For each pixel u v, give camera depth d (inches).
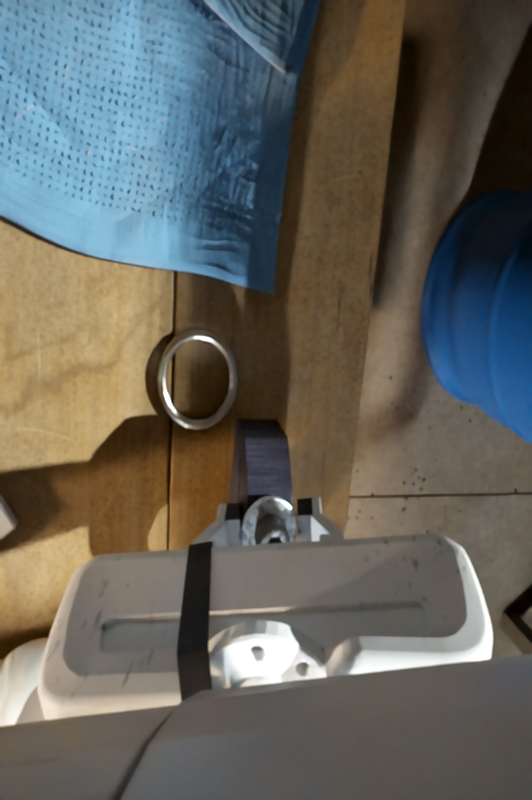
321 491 14.39
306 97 11.70
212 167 11.35
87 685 7.03
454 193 46.91
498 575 60.33
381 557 8.68
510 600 61.91
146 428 12.59
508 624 60.84
